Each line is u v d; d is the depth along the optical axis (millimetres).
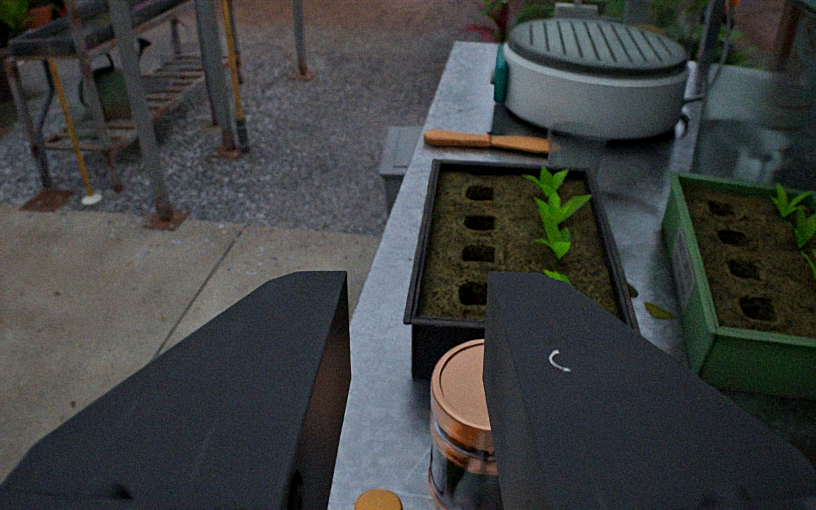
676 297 474
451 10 5090
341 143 2799
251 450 68
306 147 2767
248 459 67
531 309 103
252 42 4307
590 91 675
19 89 2233
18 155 2787
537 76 705
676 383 81
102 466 64
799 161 690
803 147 727
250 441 70
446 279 423
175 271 1974
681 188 530
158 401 77
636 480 63
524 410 77
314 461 81
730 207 510
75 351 1651
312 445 79
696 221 485
